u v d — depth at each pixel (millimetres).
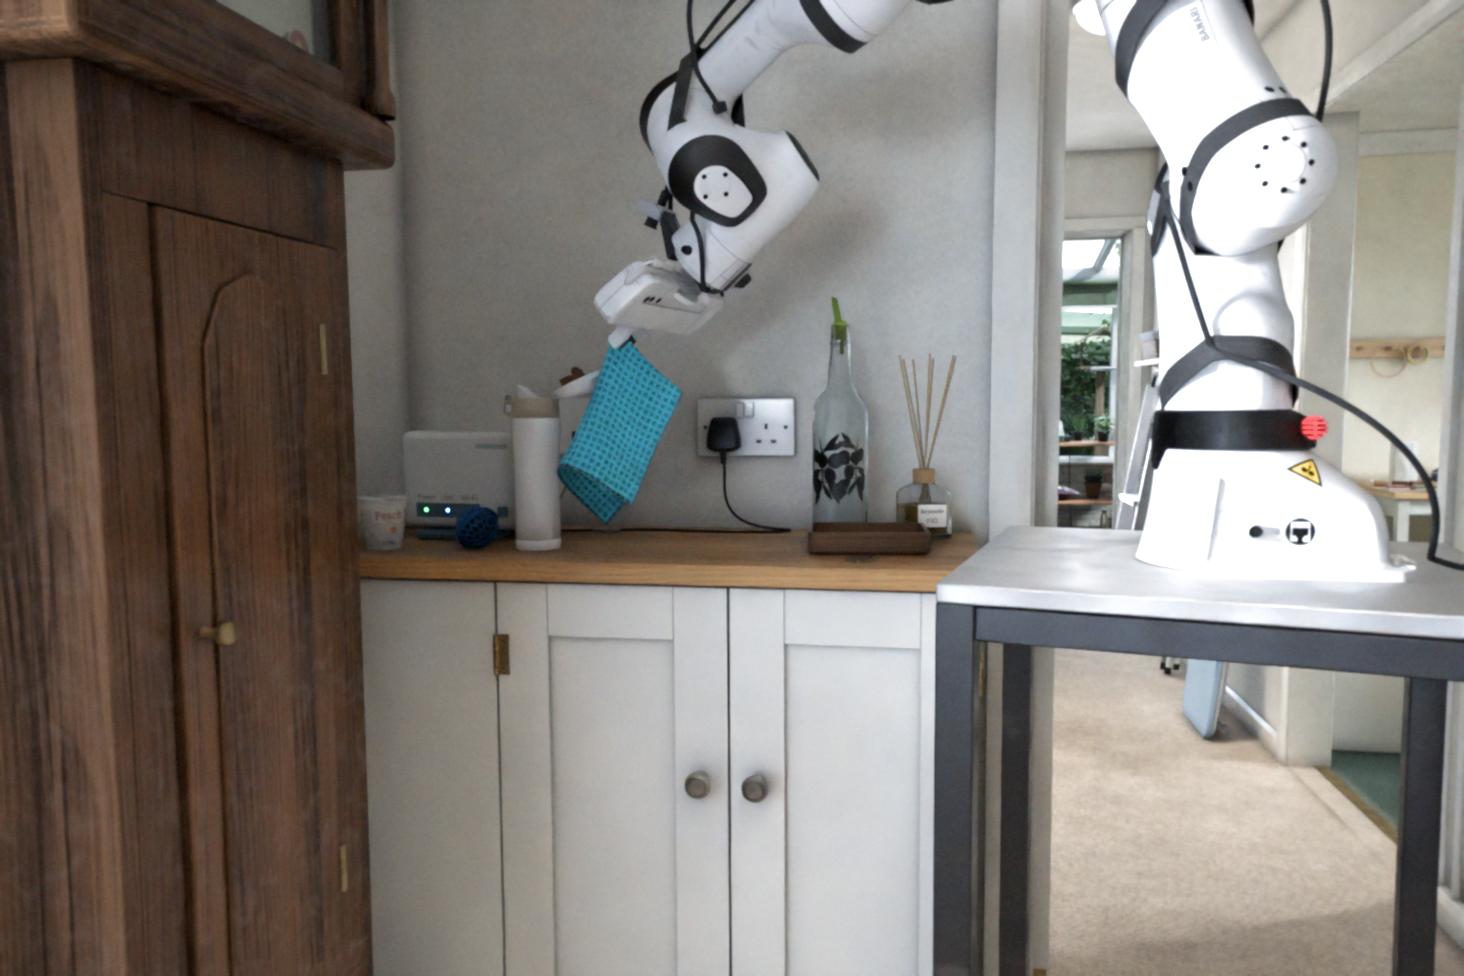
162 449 856
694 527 1582
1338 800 3069
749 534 1497
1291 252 3368
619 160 1566
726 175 1115
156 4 792
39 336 787
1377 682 3452
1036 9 1434
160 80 819
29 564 806
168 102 857
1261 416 913
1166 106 911
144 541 834
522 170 1595
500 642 1292
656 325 1282
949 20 1466
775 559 1266
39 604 807
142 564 832
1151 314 5375
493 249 1614
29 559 805
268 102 918
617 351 1305
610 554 1315
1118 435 5646
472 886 1329
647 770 1282
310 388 1043
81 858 820
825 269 1526
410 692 1321
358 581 1148
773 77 1515
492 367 1631
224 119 925
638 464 1310
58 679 810
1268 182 832
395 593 1313
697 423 1572
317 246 1066
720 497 1584
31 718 817
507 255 1611
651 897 1296
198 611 886
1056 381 1596
